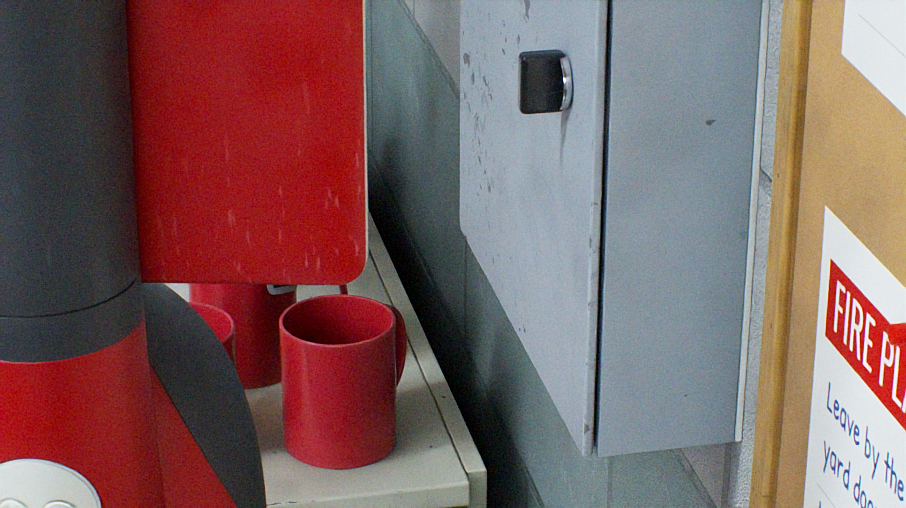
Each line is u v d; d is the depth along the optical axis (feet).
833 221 3.026
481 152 4.120
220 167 2.823
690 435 3.603
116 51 2.672
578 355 3.540
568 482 4.834
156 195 2.841
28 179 2.644
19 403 2.766
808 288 3.152
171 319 3.136
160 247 2.875
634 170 3.381
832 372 3.079
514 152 3.856
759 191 3.442
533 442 5.135
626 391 3.541
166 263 2.887
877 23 2.807
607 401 3.541
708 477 3.829
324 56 2.763
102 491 2.837
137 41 2.753
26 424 2.776
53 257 2.694
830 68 2.990
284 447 5.184
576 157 3.444
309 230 2.863
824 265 3.075
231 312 5.348
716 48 3.326
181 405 3.062
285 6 2.733
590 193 3.385
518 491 5.338
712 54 3.328
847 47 2.916
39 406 2.768
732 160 3.410
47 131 2.626
